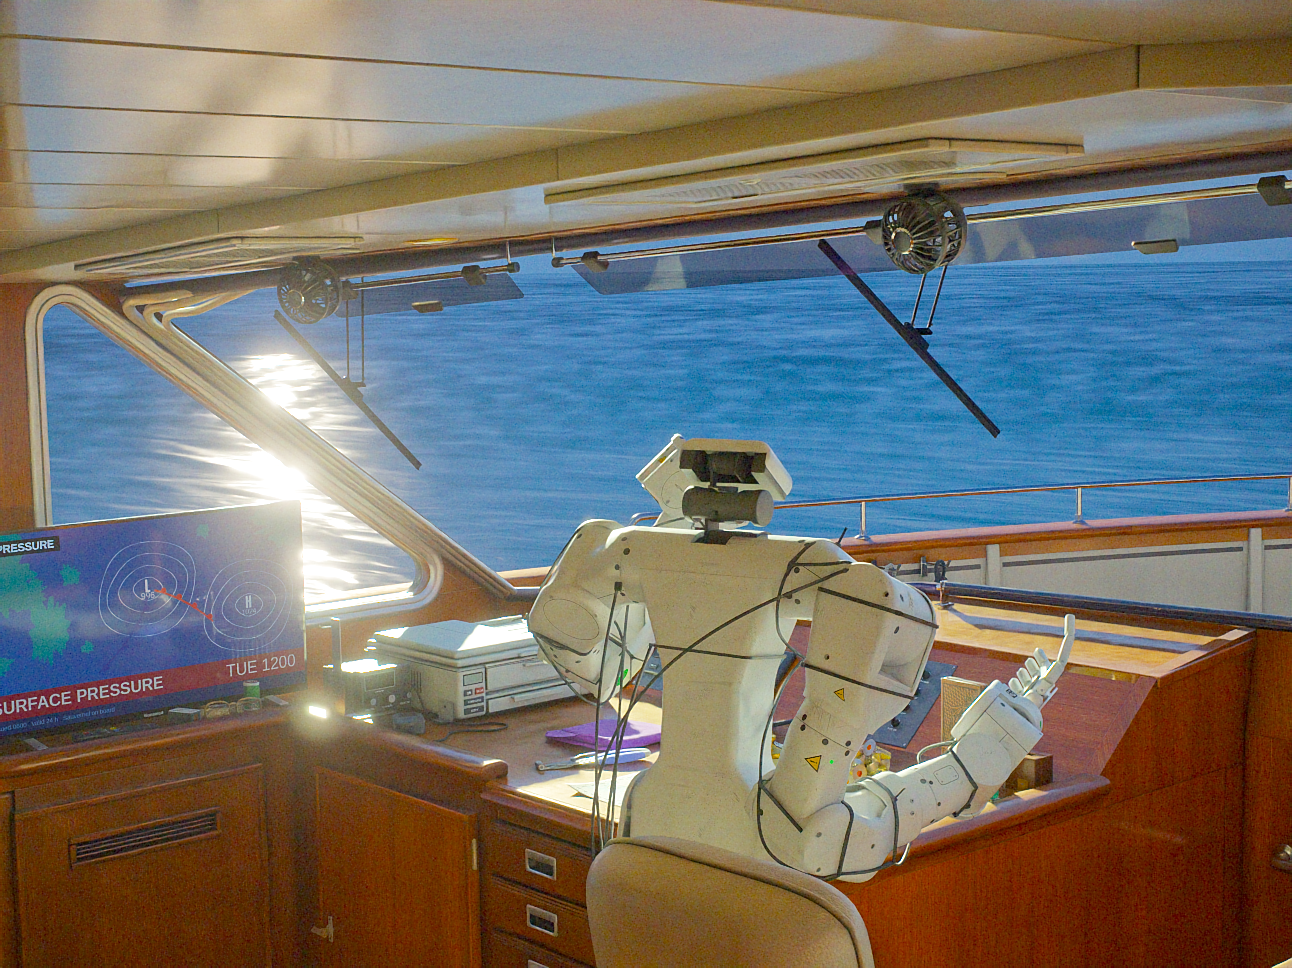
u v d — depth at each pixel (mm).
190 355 4156
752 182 2406
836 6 1466
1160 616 3725
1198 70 1742
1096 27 1602
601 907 1421
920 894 3039
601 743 3691
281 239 3178
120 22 1397
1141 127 2134
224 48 1549
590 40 1589
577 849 3304
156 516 3962
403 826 3682
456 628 4184
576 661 2709
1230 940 3660
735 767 2395
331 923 3905
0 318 3919
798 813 2313
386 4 1381
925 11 1492
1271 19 1506
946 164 2358
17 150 2144
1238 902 3669
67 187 2579
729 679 2396
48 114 1861
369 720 3982
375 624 4581
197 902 3850
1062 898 3294
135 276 3947
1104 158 2507
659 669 4214
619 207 2920
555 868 3338
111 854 3712
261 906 3949
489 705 3978
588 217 3102
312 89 1786
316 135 2144
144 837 3759
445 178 2602
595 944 1447
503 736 3824
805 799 2304
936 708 3692
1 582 3752
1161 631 3746
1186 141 2329
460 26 1489
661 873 1400
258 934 3949
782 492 2476
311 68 1660
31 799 3624
